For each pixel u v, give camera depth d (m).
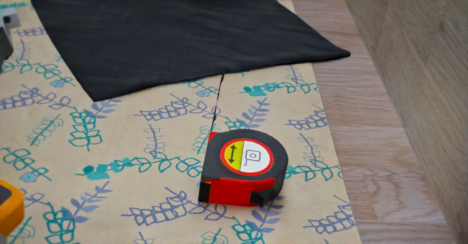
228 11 0.964
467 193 0.597
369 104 0.799
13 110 0.707
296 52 0.877
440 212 0.648
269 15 0.968
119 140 0.684
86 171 0.638
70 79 0.770
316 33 0.939
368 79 0.849
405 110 0.760
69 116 0.709
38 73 0.773
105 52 0.827
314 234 0.601
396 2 0.811
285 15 0.975
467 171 0.600
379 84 0.841
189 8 0.958
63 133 0.684
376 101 0.806
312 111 0.771
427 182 0.685
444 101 0.657
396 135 0.750
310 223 0.613
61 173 0.632
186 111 0.742
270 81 0.816
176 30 0.897
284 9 0.991
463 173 0.607
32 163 0.639
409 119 0.746
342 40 0.932
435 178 0.668
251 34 0.912
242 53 0.863
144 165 0.656
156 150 0.678
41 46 0.824
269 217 0.613
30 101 0.724
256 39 0.901
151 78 0.780
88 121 0.706
